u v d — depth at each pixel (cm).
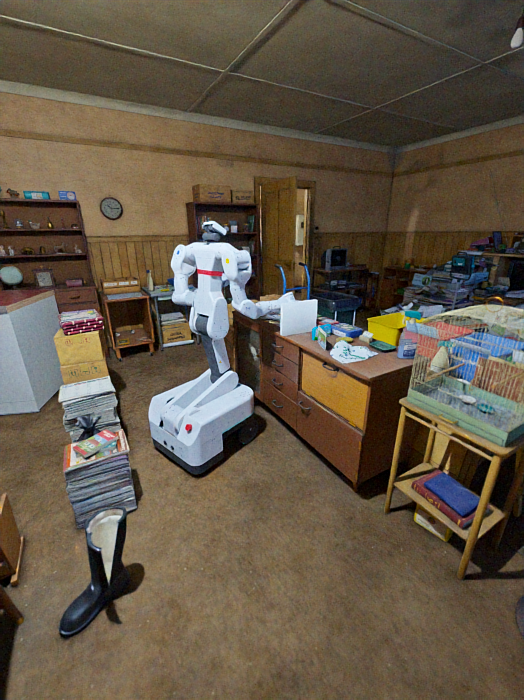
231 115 384.9
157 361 365.2
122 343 360.6
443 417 128.8
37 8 198.3
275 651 112.3
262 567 140.4
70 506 172.8
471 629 117.9
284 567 140.3
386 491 180.5
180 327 417.4
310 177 486.4
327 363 173.0
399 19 212.2
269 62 264.7
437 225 515.8
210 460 192.8
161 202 393.2
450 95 333.8
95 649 113.4
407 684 103.9
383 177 558.5
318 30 223.0
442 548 148.0
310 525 160.2
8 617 123.1
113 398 202.5
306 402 194.5
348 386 161.6
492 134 429.1
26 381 253.2
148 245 399.6
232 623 120.5
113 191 364.7
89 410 195.4
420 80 299.5
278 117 393.4
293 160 464.0
